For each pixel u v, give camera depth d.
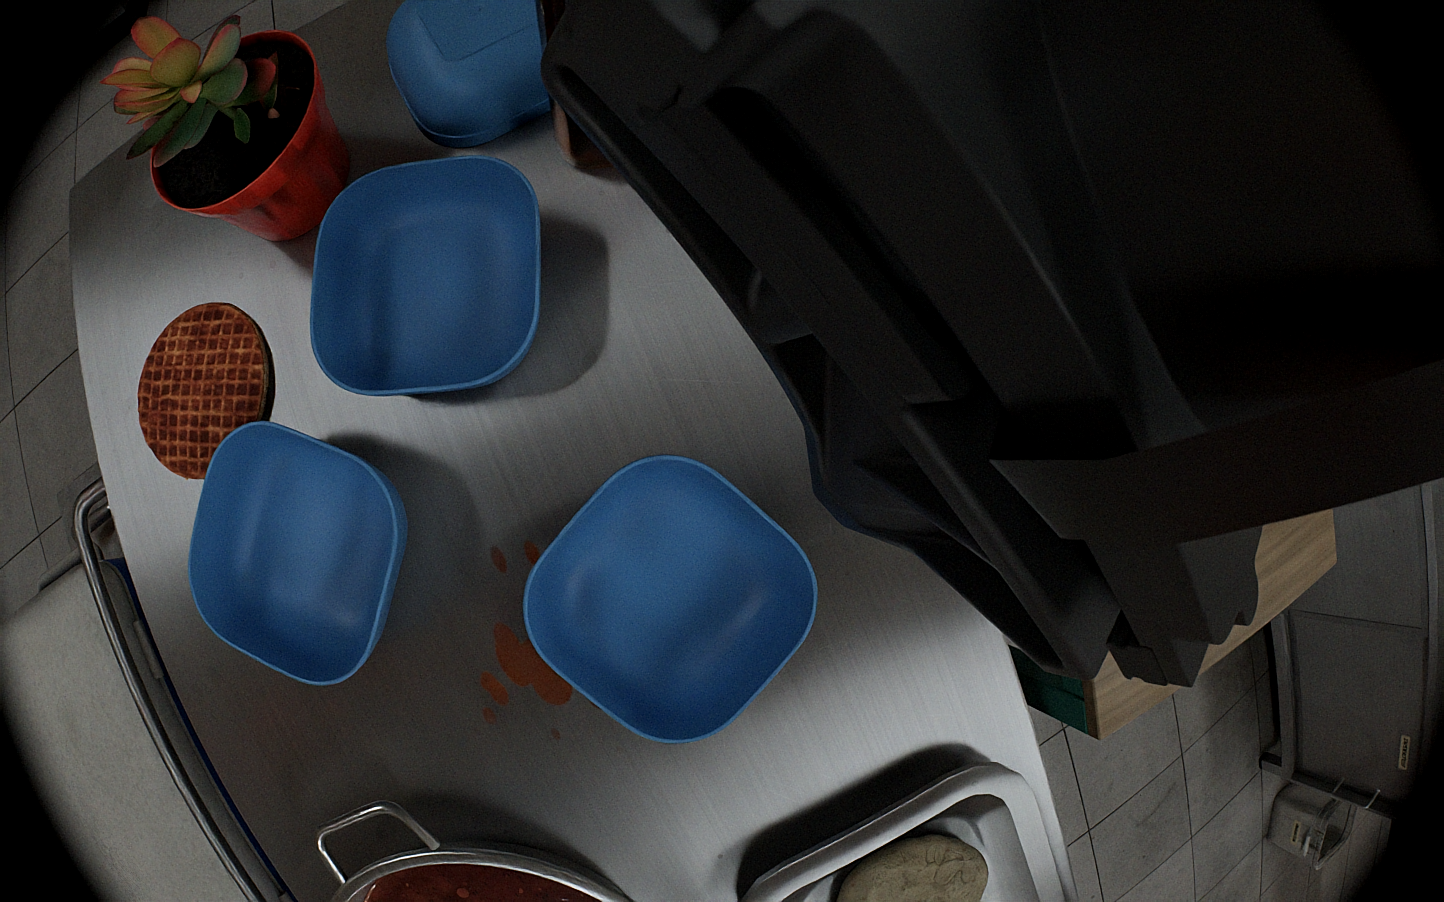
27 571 0.916
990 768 0.302
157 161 0.168
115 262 0.259
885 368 0.060
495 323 0.289
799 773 0.309
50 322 0.947
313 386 0.280
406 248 0.284
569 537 0.272
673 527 0.298
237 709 0.266
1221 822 1.363
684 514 0.298
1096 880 1.286
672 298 0.308
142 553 0.259
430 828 0.280
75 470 0.960
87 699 0.346
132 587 0.404
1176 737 1.328
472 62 0.253
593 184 0.304
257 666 0.270
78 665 0.346
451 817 0.282
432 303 0.286
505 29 0.255
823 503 0.152
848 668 0.314
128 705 0.356
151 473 0.262
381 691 0.280
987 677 0.326
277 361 0.277
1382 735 0.924
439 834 0.281
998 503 0.070
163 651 0.259
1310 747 1.193
